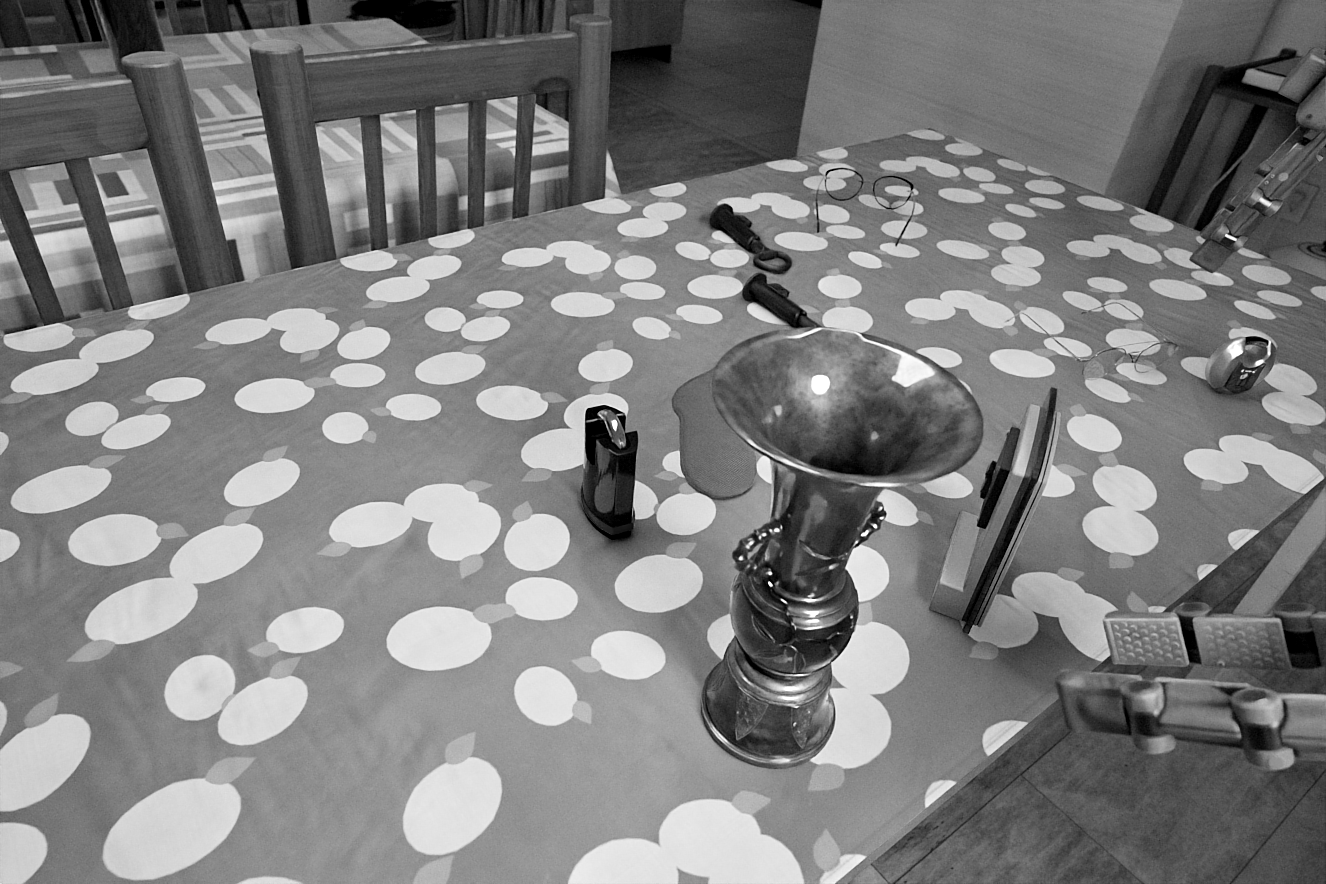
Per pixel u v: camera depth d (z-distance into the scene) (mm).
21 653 589
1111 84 2391
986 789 1452
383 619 632
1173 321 1077
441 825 514
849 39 3040
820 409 477
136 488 723
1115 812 1434
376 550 685
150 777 525
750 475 779
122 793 516
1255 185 835
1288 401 946
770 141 3937
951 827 1395
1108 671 1666
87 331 904
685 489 767
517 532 711
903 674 623
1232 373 921
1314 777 1511
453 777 538
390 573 667
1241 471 840
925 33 2796
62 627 608
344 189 1343
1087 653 648
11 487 714
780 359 470
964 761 570
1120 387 946
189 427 790
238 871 485
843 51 3077
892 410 463
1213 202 2699
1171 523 772
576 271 1076
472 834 511
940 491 787
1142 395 937
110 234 1008
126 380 841
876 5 2907
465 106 1685
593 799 533
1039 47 2517
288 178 1075
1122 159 2458
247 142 1468
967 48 2697
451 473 764
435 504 731
